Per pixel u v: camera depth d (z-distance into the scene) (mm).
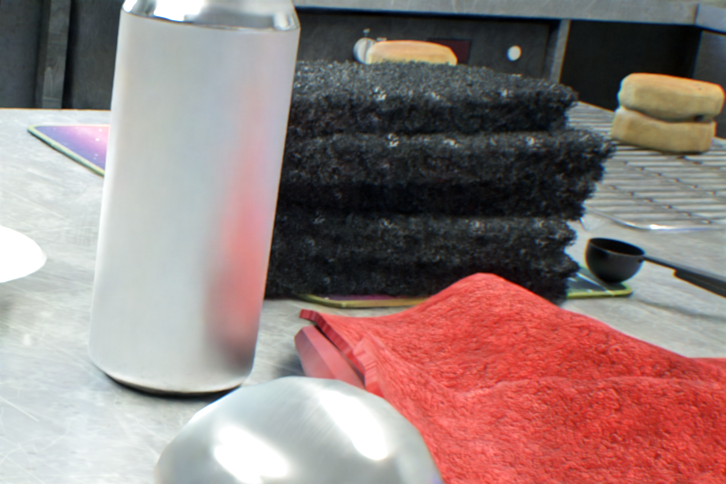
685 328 753
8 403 576
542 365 596
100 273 598
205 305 579
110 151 586
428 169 724
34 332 657
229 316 585
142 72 562
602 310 769
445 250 735
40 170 951
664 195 952
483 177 735
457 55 2534
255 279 589
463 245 737
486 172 736
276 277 731
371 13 2471
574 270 764
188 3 549
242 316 589
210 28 546
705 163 1183
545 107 766
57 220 840
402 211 743
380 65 802
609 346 593
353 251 729
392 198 739
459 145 724
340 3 2382
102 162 978
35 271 744
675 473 546
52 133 1051
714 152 1233
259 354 657
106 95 2742
